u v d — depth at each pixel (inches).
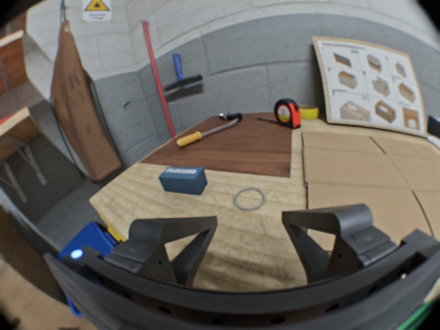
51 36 7.54
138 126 32.15
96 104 21.93
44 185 13.67
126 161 30.17
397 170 4.39
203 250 3.56
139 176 11.91
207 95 25.55
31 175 11.24
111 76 23.30
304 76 16.42
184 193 8.50
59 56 10.62
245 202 6.92
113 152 20.55
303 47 13.97
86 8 10.38
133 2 17.16
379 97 8.74
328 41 10.85
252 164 9.61
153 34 21.75
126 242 2.05
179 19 18.18
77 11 9.08
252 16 14.15
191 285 2.69
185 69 24.24
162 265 1.98
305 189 6.54
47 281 6.42
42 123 12.50
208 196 7.91
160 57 24.63
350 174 5.91
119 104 26.72
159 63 25.58
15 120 3.80
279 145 11.13
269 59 17.42
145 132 34.20
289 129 13.72
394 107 7.58
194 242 3.69
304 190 6.51
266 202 6.57
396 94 6.95
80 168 20.54
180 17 17.86
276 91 19.80
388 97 7.89
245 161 10.14
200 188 8.05
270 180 7.87
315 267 2.10
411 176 3.39
